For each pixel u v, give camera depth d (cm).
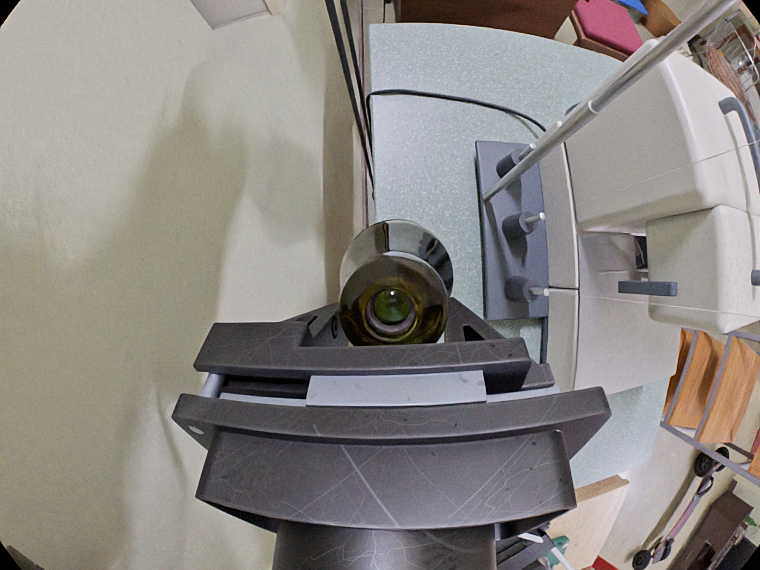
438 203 37.8
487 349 7.1
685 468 109.7
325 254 43.3
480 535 5.1
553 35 53.2
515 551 19.8
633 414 37.5
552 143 17.3
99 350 6.9
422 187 37.9
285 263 26.5
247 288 18.8
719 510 91.9
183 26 8.9
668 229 16.3
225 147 15.4
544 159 32.8
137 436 7.8
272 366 7.4
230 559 10.8
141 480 7.3
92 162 6.3
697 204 12.0
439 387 6.8
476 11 50.3
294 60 26.3
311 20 30.9
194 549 8.6
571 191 28.2
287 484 5.4
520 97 36.9
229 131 15.6
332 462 5.8
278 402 7.5
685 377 85.9
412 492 5.1
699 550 85.5
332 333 11.0
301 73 29.2
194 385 12.2
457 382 6.8
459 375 7.0
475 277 37.9
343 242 60.0
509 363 6.8
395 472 5.5
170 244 11.1
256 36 16.8
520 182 34.6
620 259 27.9
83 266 6.4
